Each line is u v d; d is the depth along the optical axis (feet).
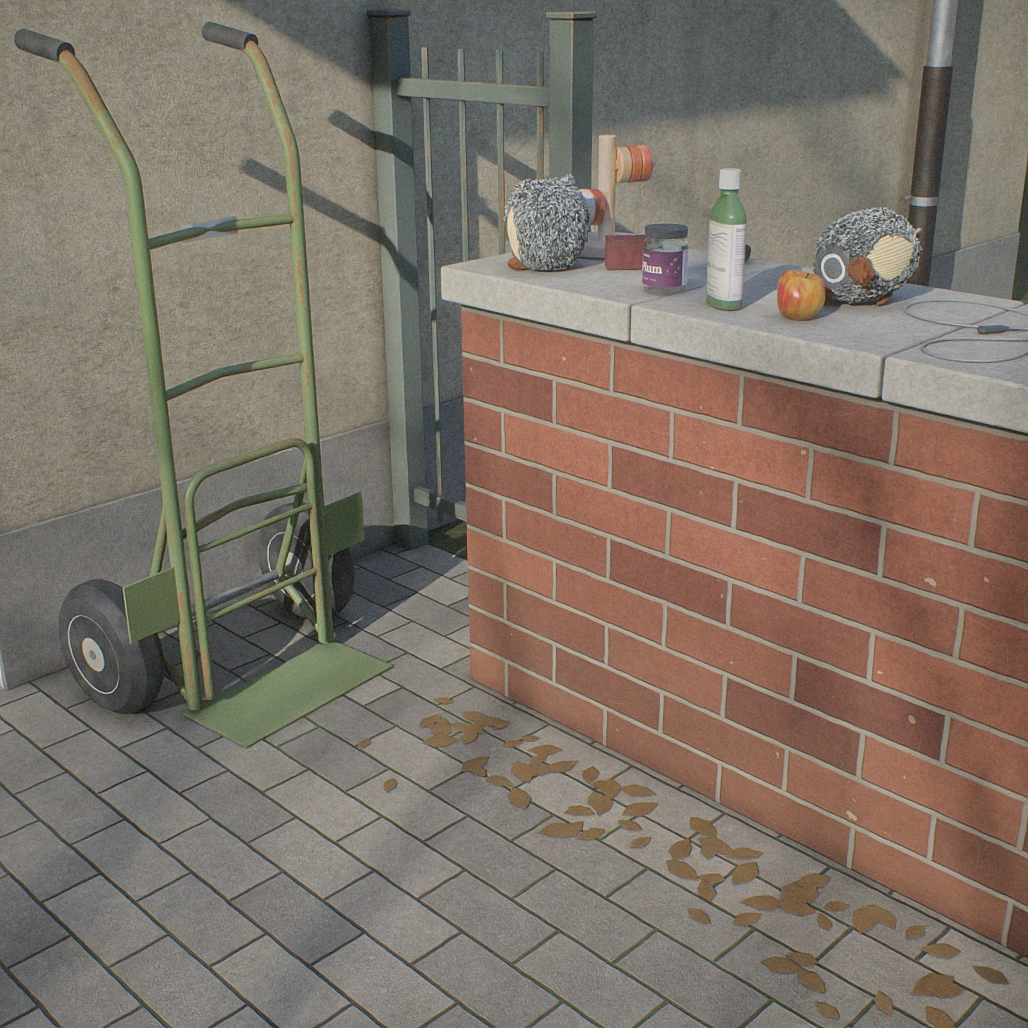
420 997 5.802
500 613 8.031
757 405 6.212
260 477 9.349
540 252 7.082
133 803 7.198
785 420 6.121
